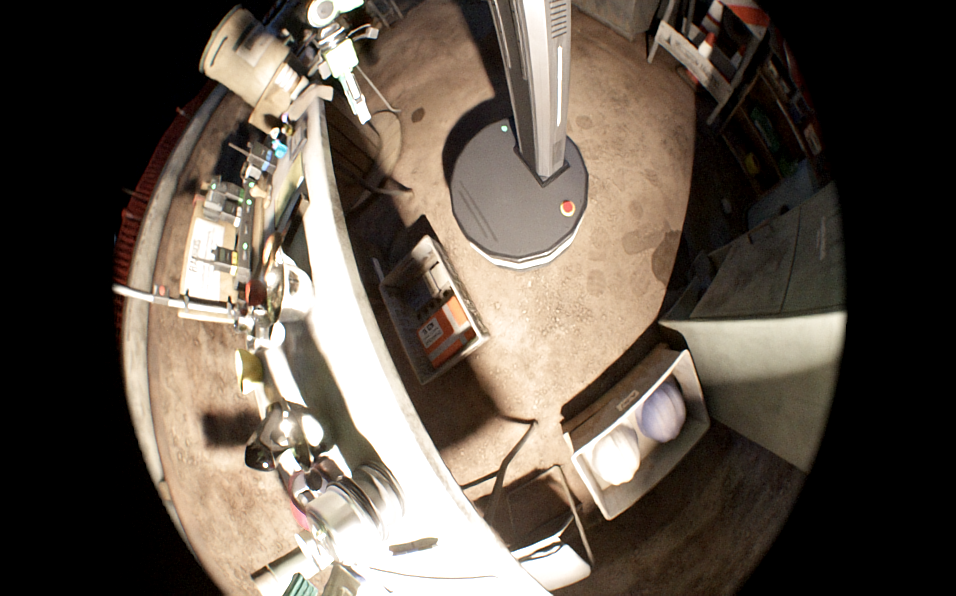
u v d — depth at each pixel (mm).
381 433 223
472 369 950
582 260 873
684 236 730
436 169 1127
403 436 216
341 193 1299
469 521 191
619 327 797
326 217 295
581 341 838
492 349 937
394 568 194
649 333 751
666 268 753
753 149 458
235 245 374
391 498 185
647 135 820
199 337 399
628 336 780
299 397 280
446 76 1227
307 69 626
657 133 802
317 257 290
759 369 178
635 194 826
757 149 418
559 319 875
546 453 812
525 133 564
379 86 1452
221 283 354
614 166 867
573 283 875
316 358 269
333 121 844
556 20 217
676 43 525
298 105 408
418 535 193
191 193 429
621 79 883
